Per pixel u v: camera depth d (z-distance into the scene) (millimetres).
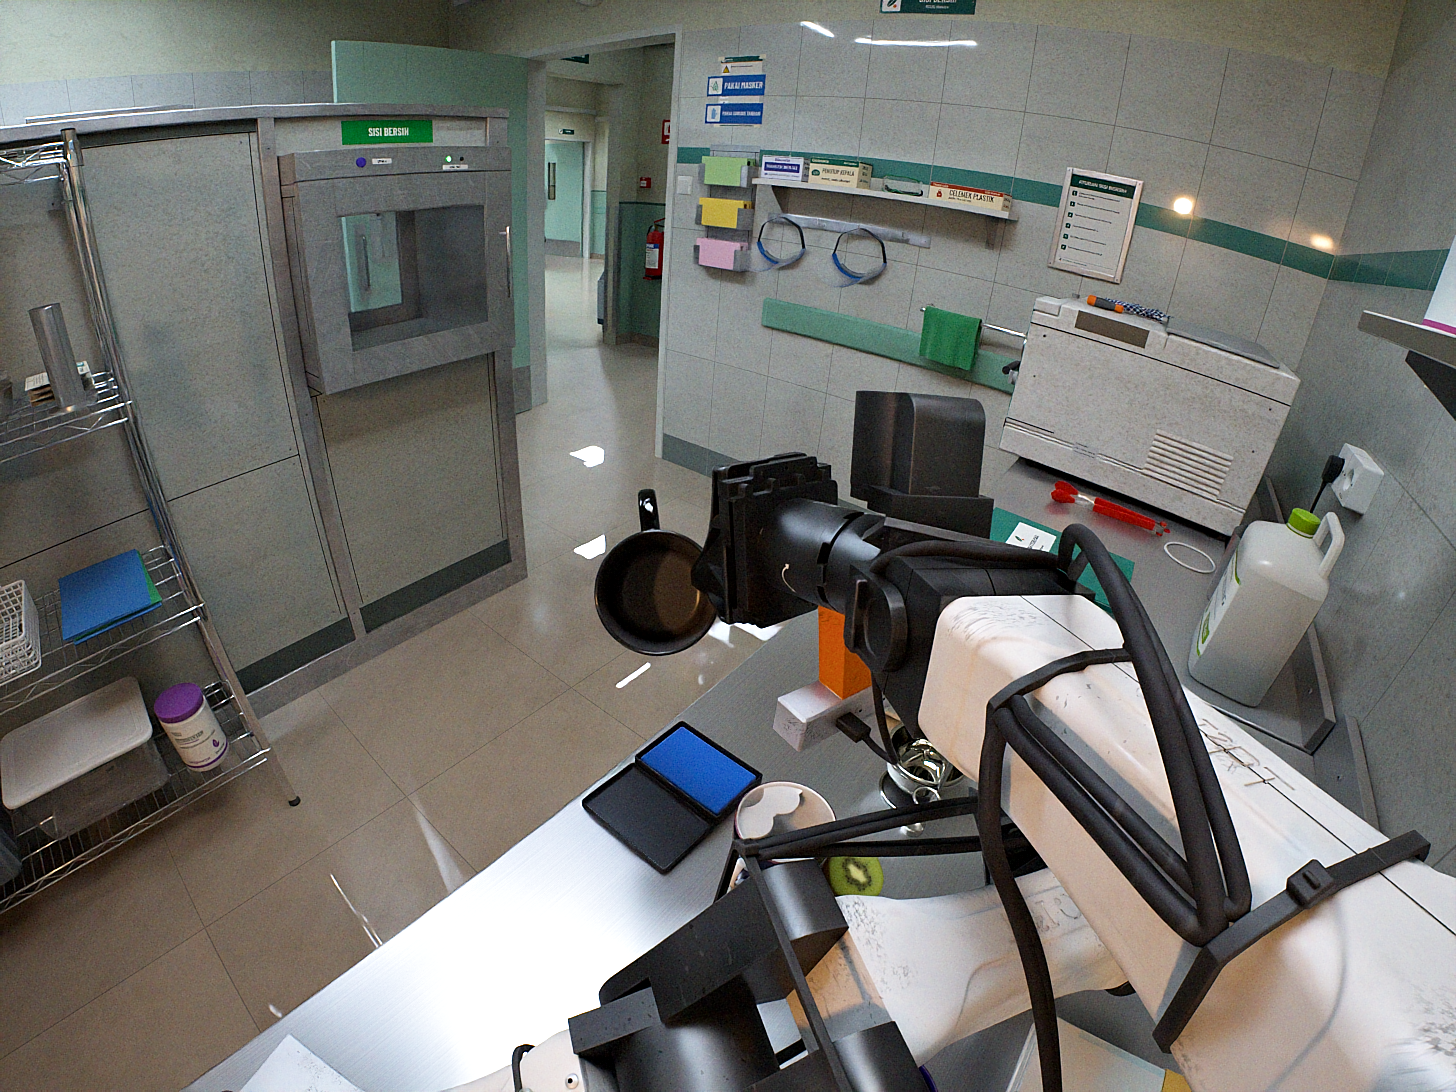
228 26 2251
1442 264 680
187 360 1214
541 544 2638
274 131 1139
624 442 3606
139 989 974
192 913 1152
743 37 2192
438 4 3003
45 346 776
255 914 1190
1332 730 676
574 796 1609
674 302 2979
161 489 980
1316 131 1233
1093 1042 378
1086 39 1515
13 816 1030
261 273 1274
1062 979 209
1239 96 1325
